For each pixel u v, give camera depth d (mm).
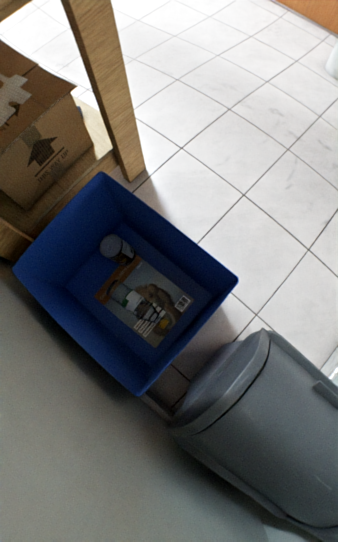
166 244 873
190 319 944
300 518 380
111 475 344
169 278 973
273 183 1050
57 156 766
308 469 353
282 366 432
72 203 721
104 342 795
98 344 737
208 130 1104
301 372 458
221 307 955
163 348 925
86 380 609
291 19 1308
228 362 498
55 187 839
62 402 436
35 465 252
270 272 978
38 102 592
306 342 925
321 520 352
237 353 500
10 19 1342
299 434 368
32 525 196
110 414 546
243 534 425
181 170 1063
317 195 1040
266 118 1120
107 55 500
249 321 944
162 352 922
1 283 644
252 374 391
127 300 889
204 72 1189
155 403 819
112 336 921
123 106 690
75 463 311
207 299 957
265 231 1009
